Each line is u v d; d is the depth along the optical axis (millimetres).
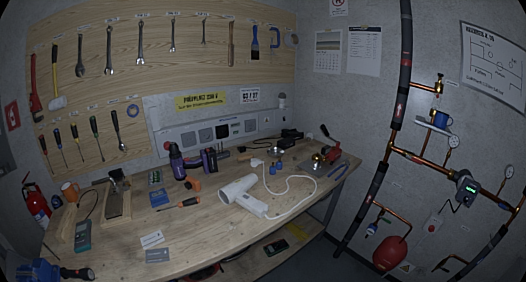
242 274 837
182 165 705
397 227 771
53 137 348
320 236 1272
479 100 284
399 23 518
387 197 829
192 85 781
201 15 650
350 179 1048
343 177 798
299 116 1308
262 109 1124
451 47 336
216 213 559
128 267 286
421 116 584
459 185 347
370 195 810
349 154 1006
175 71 698
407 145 687
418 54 506
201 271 686
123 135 630
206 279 772
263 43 933
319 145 1128
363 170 953
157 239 412
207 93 863
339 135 1054
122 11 400
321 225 1221
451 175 413
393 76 664
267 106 1163
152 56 597
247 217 552
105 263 259
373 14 610
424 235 592
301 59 1134
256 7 798
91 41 363
